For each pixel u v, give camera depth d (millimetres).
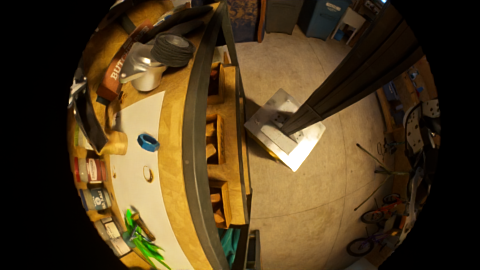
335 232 733
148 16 172
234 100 505
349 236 665
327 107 191
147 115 105
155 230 70
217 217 322
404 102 580
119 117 109
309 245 724
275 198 898
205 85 136
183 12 142
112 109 117
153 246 54
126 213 65
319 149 979
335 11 646
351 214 772
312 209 849
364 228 645
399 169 662
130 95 117
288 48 1261
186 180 93
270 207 879
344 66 101
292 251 718
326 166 940
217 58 817
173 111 105
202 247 74
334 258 558
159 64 80
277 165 963
